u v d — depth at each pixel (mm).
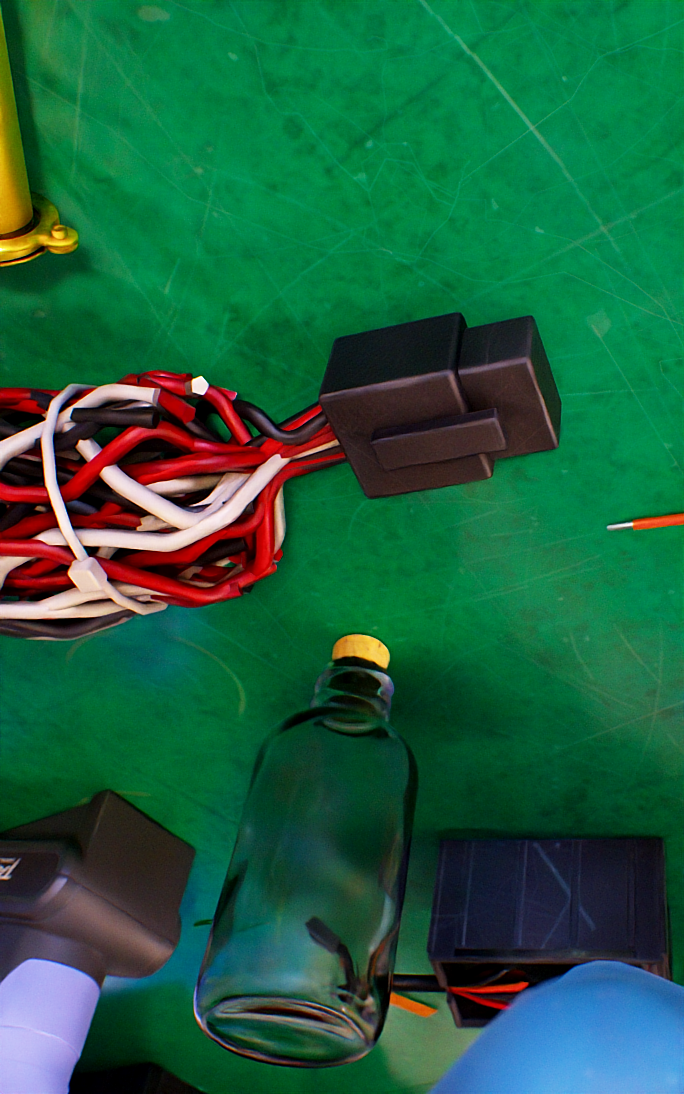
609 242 222
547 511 272
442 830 373
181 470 230
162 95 209
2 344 252
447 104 206
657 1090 67
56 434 231
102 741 355
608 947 342
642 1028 70
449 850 373
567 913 351
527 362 221
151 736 351
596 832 366
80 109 213
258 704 335
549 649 306
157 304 241
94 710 344
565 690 317
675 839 364
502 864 366
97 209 227
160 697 337
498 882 362
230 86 207
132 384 229
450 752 343
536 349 228
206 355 249
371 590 296
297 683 326
